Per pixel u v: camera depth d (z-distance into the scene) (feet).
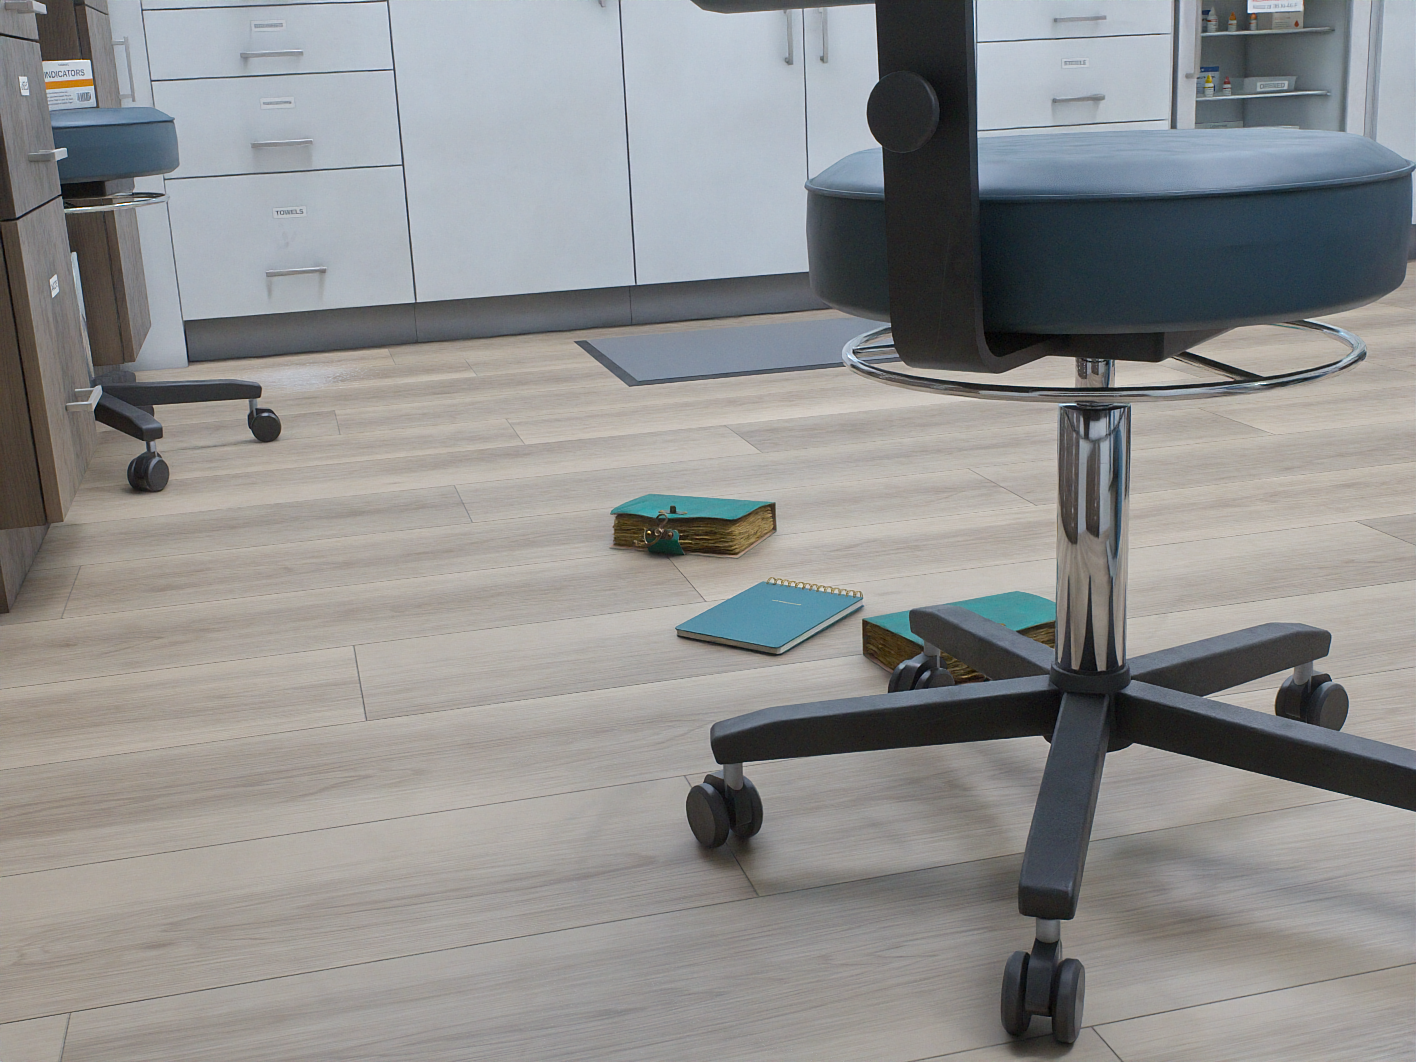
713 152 12.482
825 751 4.100
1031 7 12.820
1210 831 4.191
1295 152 3.286
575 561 6.755
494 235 12.229
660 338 12.085
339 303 12.073
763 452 8.483
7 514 6.341
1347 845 4.085
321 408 10.178
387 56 11.733
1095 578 3.958
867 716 4.076
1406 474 7.475
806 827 4.318
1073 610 4.001
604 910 3.942
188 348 12.124
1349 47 13.642
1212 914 3.793
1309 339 10.907
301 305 12.009
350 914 3.981
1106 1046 3.312
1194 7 13.188
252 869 4.233
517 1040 3.429
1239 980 3.522
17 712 5.390
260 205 11.768
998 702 4.070
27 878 4.242
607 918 3.904
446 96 11.900
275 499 7.998
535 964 3.718
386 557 6.939
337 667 5.664
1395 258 3.442
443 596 6.382
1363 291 3.358
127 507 7.981
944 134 3.093
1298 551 6.433
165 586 6.681
